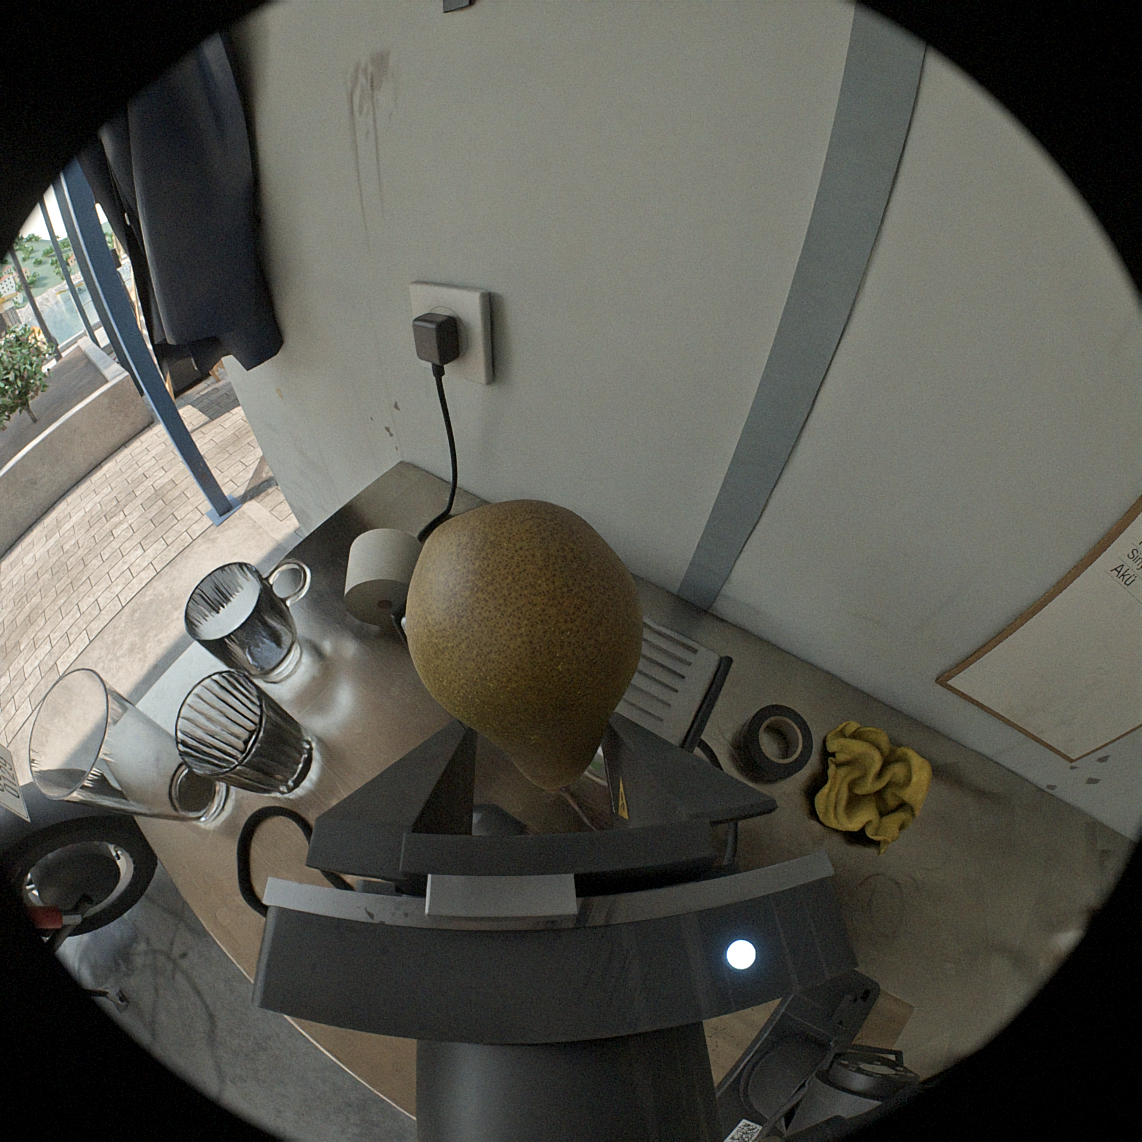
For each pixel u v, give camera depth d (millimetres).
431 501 485
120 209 243
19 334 1624
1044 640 199
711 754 306
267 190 311
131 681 971
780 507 293
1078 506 148
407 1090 148
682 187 181
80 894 405
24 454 1200
